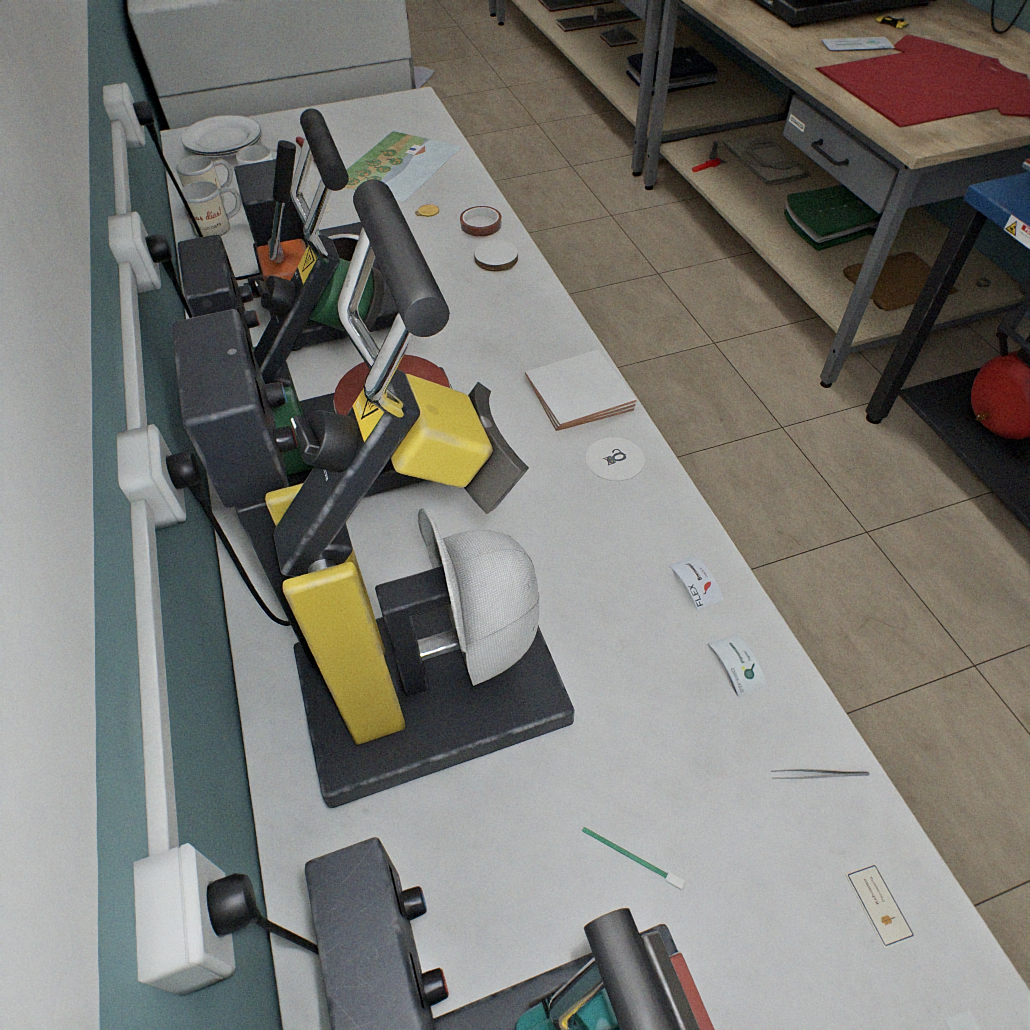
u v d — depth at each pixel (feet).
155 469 2.631
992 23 7.784
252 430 2.245
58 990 1.366
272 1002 2.641
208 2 6.310
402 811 3.063
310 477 2.224
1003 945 5.046
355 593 2.271
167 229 5.532
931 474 7.603
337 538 2.289
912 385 8.409
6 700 1.473
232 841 2.719
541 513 4.000
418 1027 1.833
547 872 2.914
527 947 2.759
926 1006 2.631
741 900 2.845
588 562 3.803
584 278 9.725
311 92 7.066
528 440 4.330
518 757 3.193
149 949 1.723
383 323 4.862
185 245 3.759
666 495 4.065
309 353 4.828
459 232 5.663
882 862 2.920
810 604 6.690
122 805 1.869
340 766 2.996
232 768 3.008
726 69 12.158
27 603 1.676
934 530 7.172
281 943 2.777
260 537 2.558
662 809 3.054
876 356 8.716
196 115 6.887
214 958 1.791
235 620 3.623
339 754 3.026
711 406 8.246
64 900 1.474
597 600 3.665
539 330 4.939
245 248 5.570
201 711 2.802
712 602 3.642
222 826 2.650
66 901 1.480
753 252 10.032
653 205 10.782
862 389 8.380
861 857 2.932
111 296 3.255
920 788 5.689
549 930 2.792
